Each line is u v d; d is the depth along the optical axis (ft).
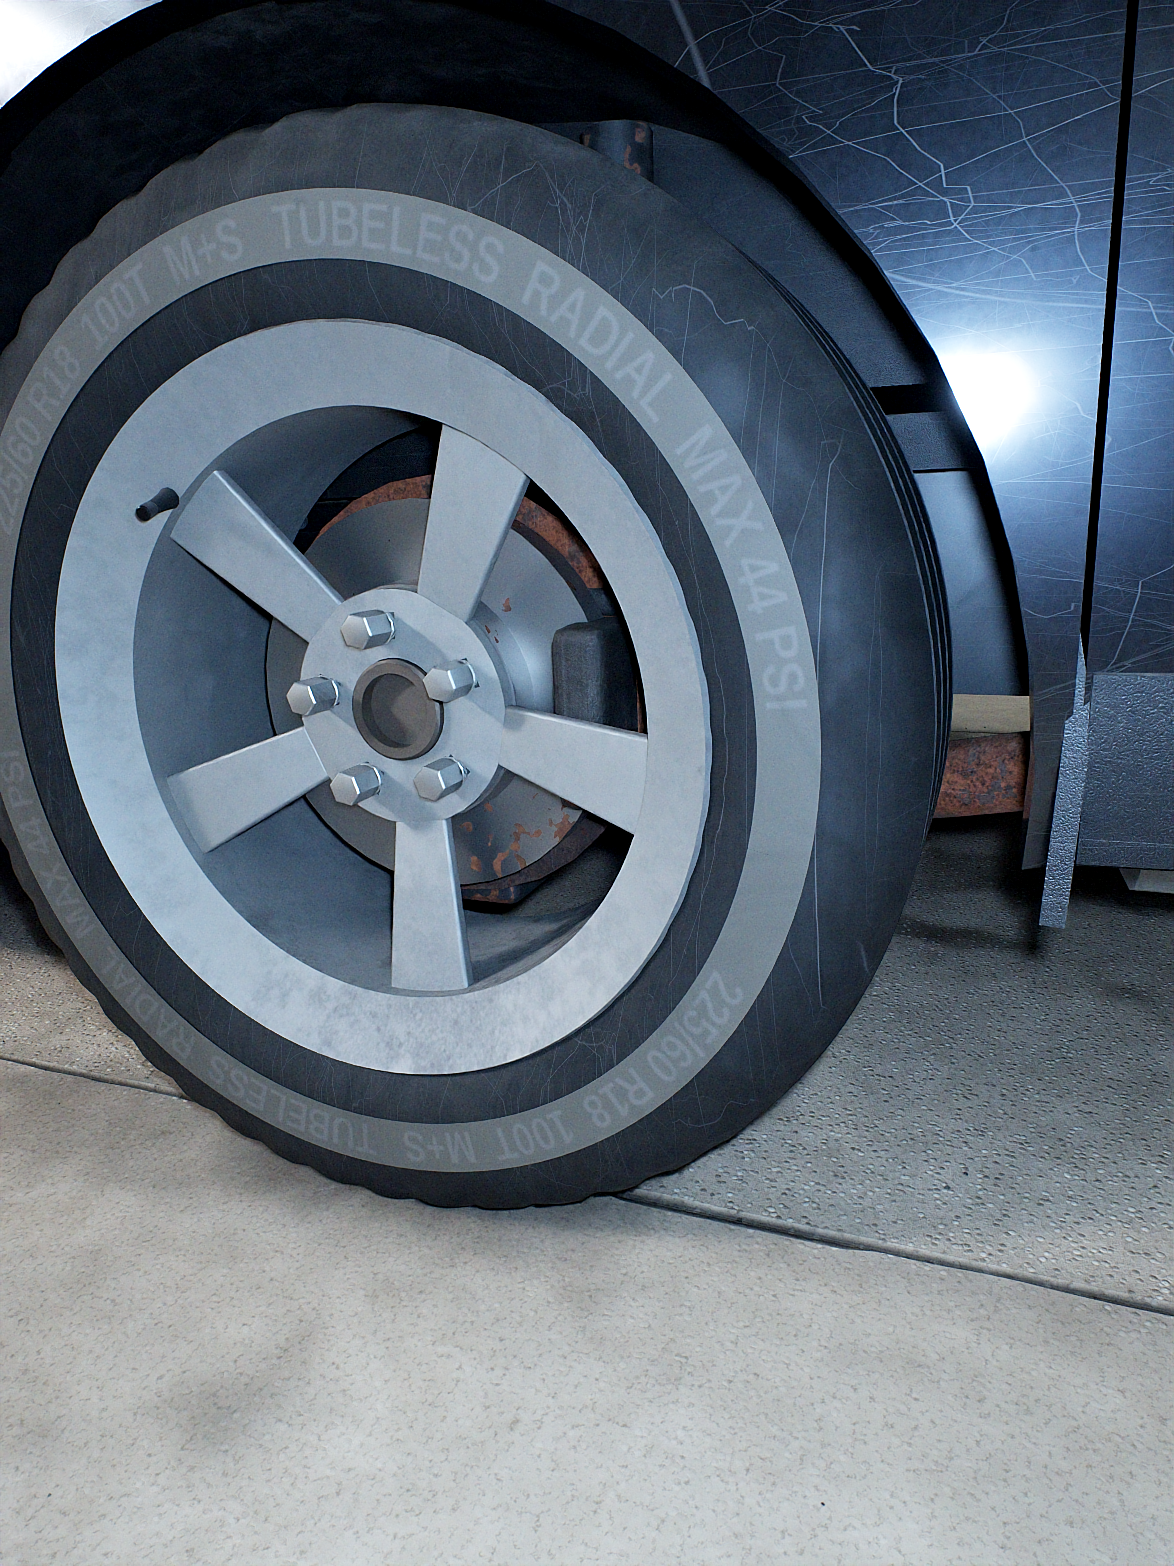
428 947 2.448
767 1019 1.970
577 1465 1.826
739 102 1.537
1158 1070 2.975
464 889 2.746
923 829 1.900
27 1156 2.790
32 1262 2.386
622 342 1.749
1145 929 3.914
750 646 1.801
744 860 1.907
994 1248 2.306
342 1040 2.454
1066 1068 3.005
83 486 2.309
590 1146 2.182
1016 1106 2.832
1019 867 4.606
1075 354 1.492
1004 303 1.500
